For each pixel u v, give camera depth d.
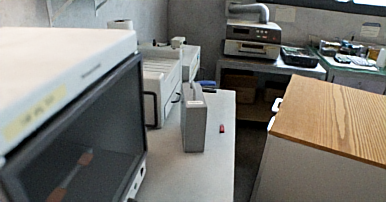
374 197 0.839
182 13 2.567
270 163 1.016
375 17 2.225
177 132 0.980
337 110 1.123
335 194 0.918
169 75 1.027
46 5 0.830
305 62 1.900
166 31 2.615
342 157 0.845
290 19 2.399
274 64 1.911
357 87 1.831
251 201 1.161
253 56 1.997
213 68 2.805
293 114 1.073
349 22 2.297
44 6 0.820
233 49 1.977
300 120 1.028
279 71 1.887
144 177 0.752
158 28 2.306
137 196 0.682
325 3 2.271
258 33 1.926
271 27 1.964
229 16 2.500
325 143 0.881
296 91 1.302
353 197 0.883
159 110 0.940
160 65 1.121
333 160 0.867
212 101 1.231
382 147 0.862
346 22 2.303
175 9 2.558
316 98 1.234
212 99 1.251
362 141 0.896
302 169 0.950
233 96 1.291
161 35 2.441
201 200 0.680
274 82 2.546
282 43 2.532
